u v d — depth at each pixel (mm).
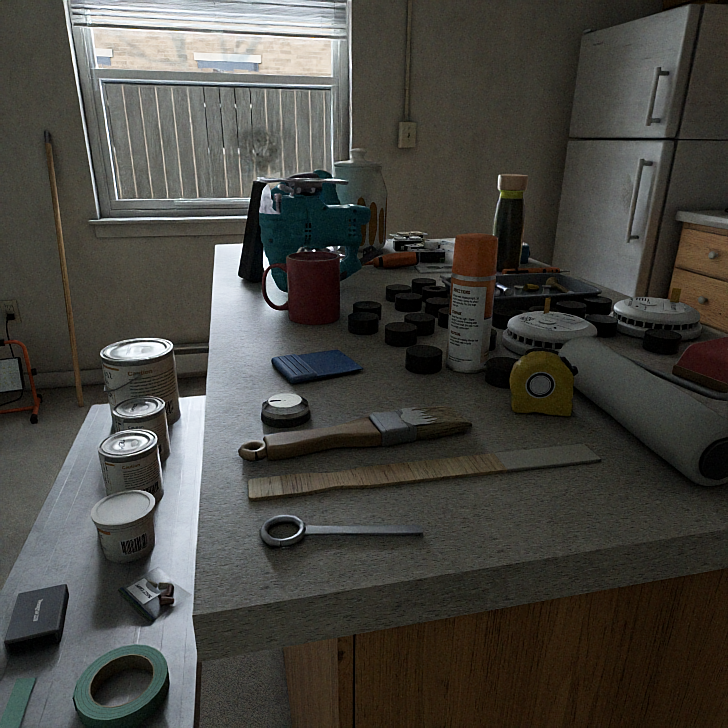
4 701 737
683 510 440
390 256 1244
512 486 468
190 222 2724
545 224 3179
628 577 414
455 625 419
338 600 359
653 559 413
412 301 931
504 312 863
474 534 410
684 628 483
